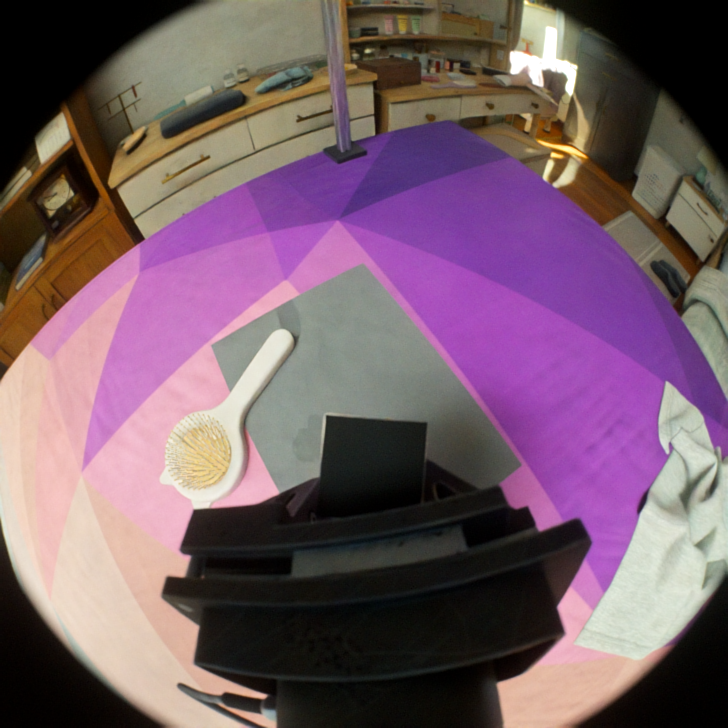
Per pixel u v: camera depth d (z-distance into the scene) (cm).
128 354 39.3
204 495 30.3
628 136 146.9
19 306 69.1
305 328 39.3
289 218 47.8
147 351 39.3
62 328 42.9
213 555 7.9
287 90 73.4
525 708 19.0
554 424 33.4
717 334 64.6
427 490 11.6
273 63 88.2
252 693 21.8
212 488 30.7
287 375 37.0
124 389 37.2
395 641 5.3
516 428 33.5
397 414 34.8
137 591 26.4
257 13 60.4
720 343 63.2
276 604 6.1
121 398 36.6
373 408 35.1
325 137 93.0
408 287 41.2
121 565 27.6
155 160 67.1
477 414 34.4
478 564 6.1
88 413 35.9
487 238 44.6
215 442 32.8
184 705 19.1
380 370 36.8
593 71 125.1
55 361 40.0
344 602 6.0
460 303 40.0
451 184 50.2
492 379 35.9
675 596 18.8
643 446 31.3
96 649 20.5
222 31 61.7
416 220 46.3
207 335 39.7
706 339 64.2
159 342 39.8
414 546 7.2
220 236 47.3
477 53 112.8
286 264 43.7
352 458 11.1
